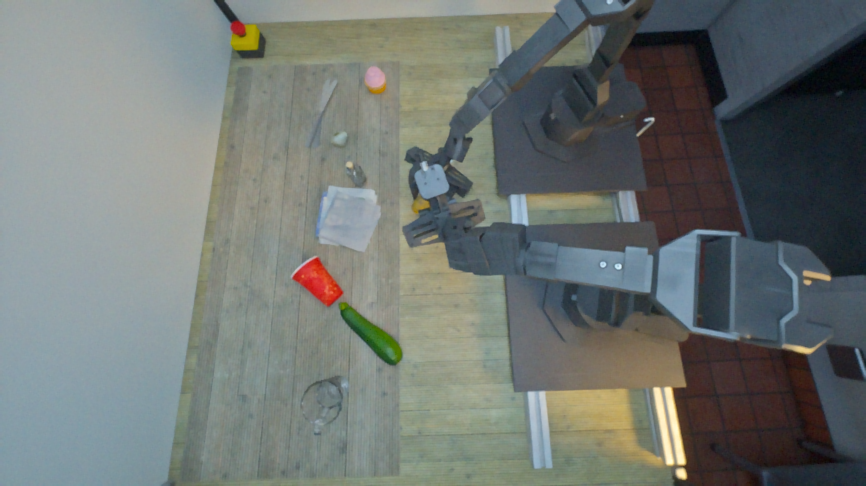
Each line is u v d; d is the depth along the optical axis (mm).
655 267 312
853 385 1265
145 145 646
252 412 698
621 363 671
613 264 334
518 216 763
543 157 785
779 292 271
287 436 686
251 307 752
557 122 724
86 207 535
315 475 668
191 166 763
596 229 740
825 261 1625
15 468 437
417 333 734
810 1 1343
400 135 855
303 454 678
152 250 654
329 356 724
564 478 662
